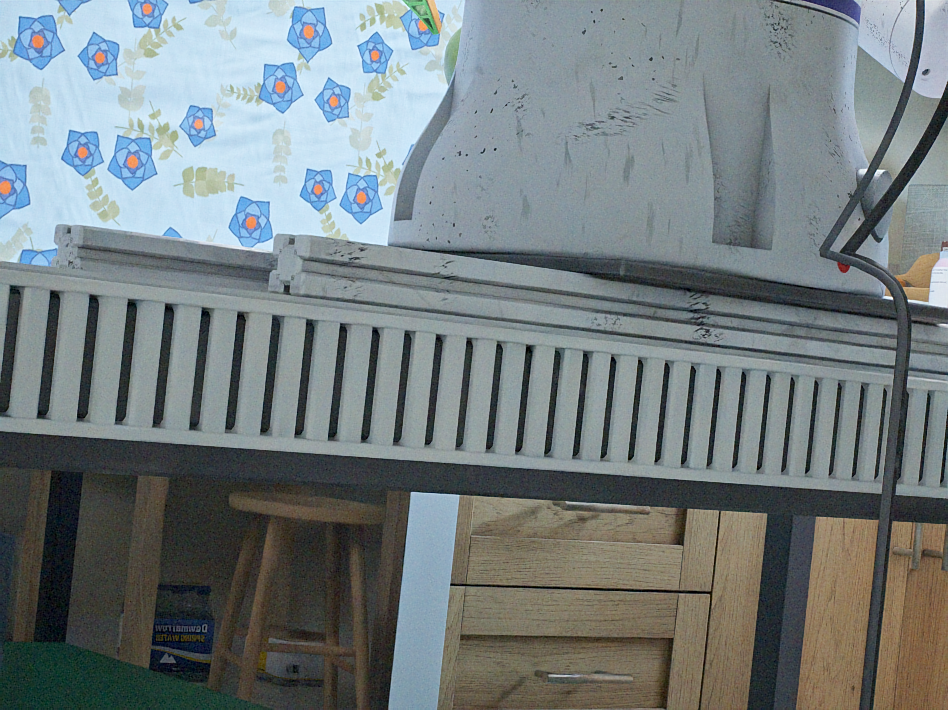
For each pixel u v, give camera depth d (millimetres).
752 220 906
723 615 3101
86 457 727
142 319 691
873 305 927
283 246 786
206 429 707
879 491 894
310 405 731
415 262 805
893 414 857
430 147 963
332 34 2359
